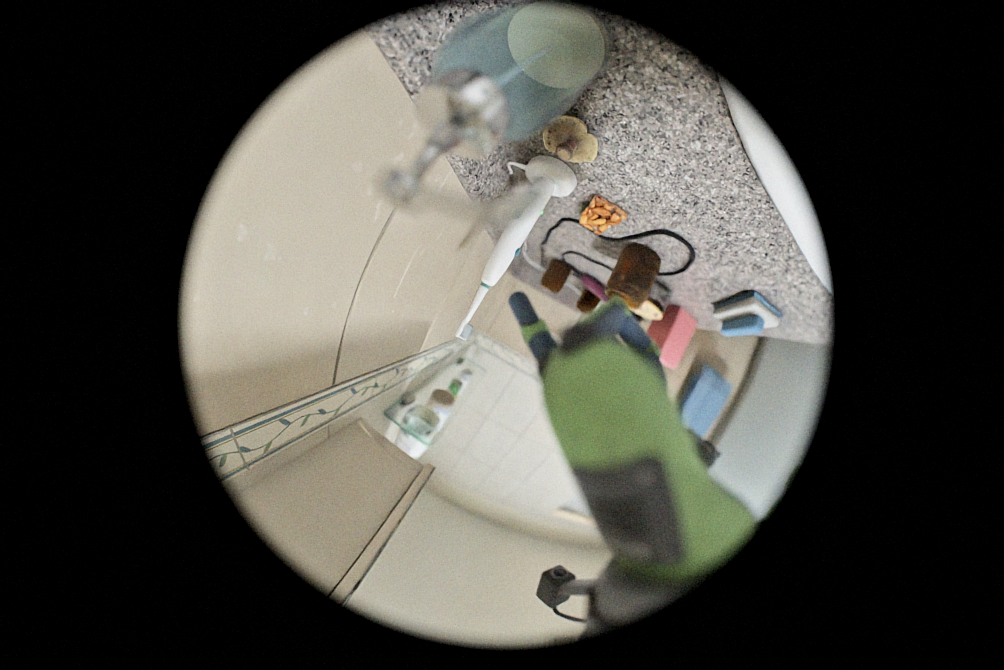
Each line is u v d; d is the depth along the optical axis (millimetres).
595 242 319
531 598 395
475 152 65
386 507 138
